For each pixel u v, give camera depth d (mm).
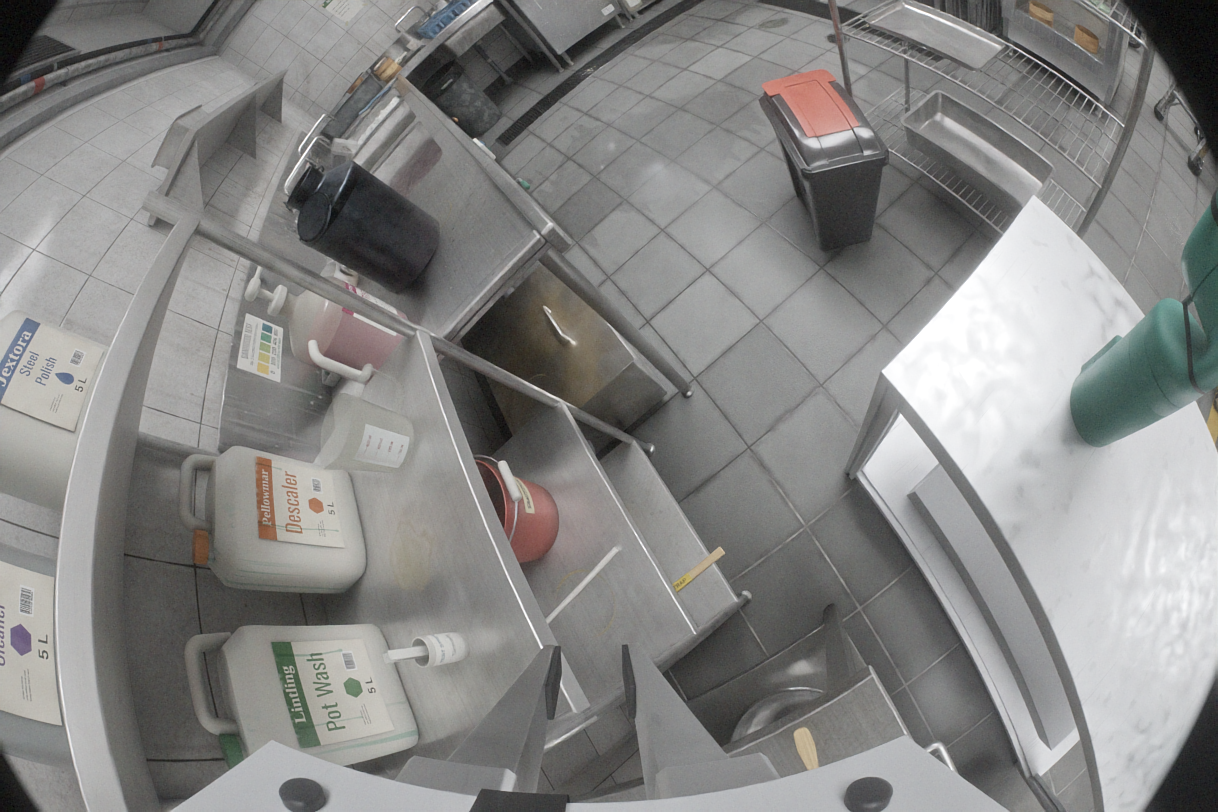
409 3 1916
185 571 408
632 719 1024
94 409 133
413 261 817
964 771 575
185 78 934
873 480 907
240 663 300
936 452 375
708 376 1372
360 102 2035
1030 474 277
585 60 2366
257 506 429
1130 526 169
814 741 340
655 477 1211
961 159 755
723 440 1295
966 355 345
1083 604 193
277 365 824
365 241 719
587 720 338
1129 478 182
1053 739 332
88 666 65
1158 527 132
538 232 677
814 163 868
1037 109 729
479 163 830
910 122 887
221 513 384
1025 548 262
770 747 363
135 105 577
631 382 1206
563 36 2181
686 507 1302
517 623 394
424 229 811
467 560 446
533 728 77
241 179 1088
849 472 1037
